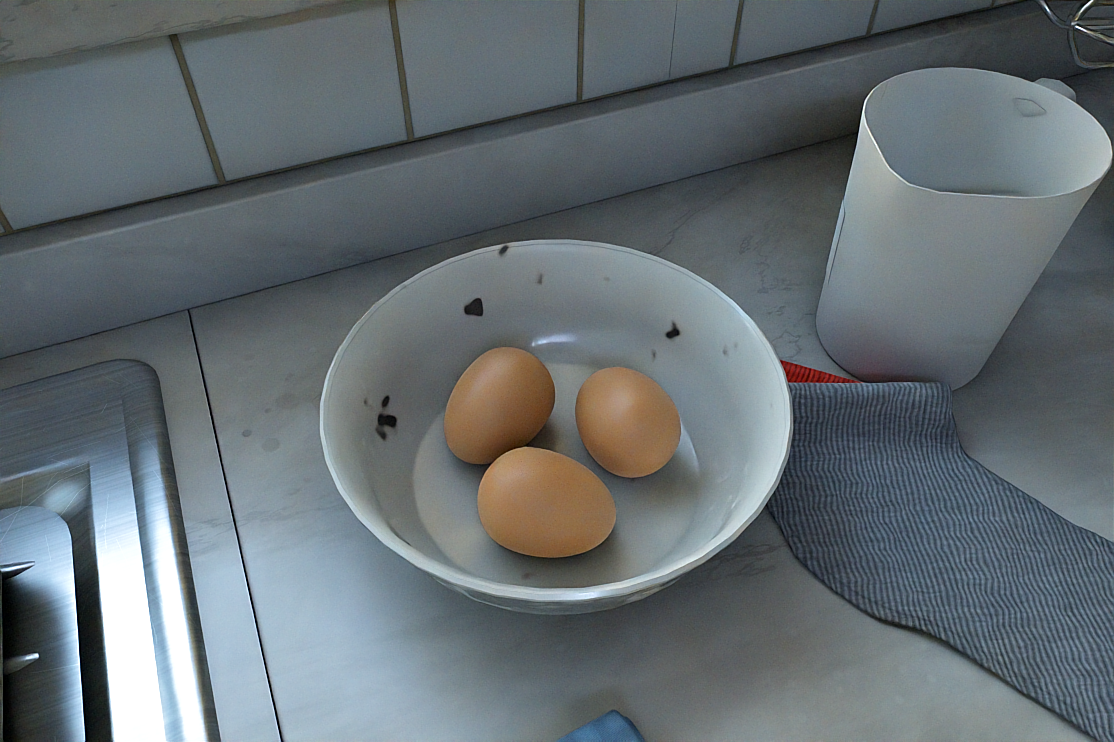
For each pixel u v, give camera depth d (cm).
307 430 41.7
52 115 38.9
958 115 41.3
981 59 58.8
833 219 52.6
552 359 43.9
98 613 35.1
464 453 38.0
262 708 32.7
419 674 33.6
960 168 43.0
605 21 46.9
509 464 34.6
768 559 37.0
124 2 35.0
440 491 38.7
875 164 36.0
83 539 37.6
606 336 43.4
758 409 36.8
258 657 34.1
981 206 33.8
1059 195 33.4
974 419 42.2
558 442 40.6
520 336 43.5
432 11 42.7
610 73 49.3
